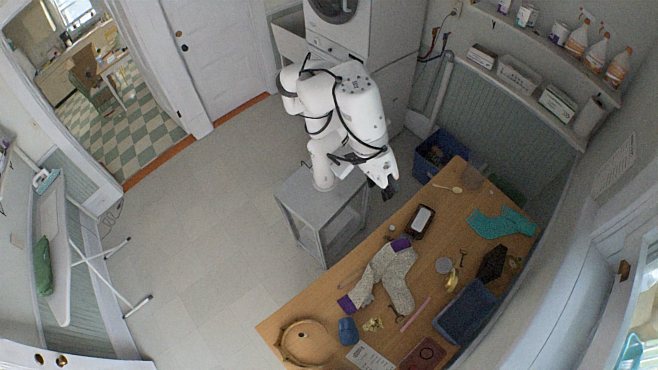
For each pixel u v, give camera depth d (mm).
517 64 1244
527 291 718
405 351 781
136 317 1594
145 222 2053
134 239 1962
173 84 1968
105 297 1529
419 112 2210
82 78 2632
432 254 966
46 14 2237
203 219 2065
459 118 1943
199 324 1610
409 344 793
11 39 1914
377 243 1002
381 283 919
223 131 2587
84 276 1424
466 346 786
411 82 1987
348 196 1286
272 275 1818
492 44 1347
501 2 1021
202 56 2094
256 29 2182
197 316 1641
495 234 984
